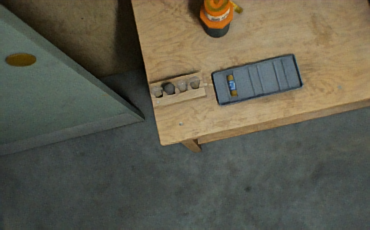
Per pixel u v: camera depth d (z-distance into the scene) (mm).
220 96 775
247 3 805
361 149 1573
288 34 781
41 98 1026
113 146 1721
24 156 1771
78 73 902
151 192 1661
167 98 770
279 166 1606
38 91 962
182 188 1645
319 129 1610
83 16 1158
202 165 1651
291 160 1603
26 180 1749
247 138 1645
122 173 1693
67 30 1228
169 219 1630
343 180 1561
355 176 1558
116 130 1732
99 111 1330
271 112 758
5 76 813
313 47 769
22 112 1119
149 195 1660
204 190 1631
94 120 1458
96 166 1715
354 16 769
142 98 1742
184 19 818
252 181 1610
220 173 1634
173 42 813
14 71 797
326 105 746
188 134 773
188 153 1668
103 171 1707
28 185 1744
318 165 1585
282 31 784
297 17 785
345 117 1604
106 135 1734
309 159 1594
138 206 1658
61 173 1732
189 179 1648
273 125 1423
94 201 1688
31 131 1397
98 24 1233
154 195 1657
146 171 1680
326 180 1570
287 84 761
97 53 1476
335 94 747
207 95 782
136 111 1546
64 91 1011
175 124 781
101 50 1455
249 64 769
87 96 1109
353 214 1533
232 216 1596
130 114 1497
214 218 1605
